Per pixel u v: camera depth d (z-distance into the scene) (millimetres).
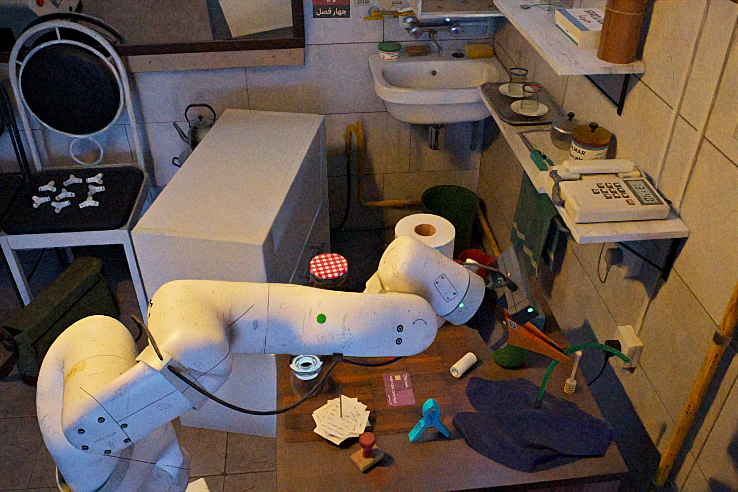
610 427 1221
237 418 2059
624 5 1366
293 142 2076
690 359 1334
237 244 1647
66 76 2285
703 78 1228
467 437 1217
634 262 1505
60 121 2392
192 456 2030
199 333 673
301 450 1204
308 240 2161
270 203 1787
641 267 1519
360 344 759
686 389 1354
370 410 1279
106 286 2433
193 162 1973
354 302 762
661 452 1469
